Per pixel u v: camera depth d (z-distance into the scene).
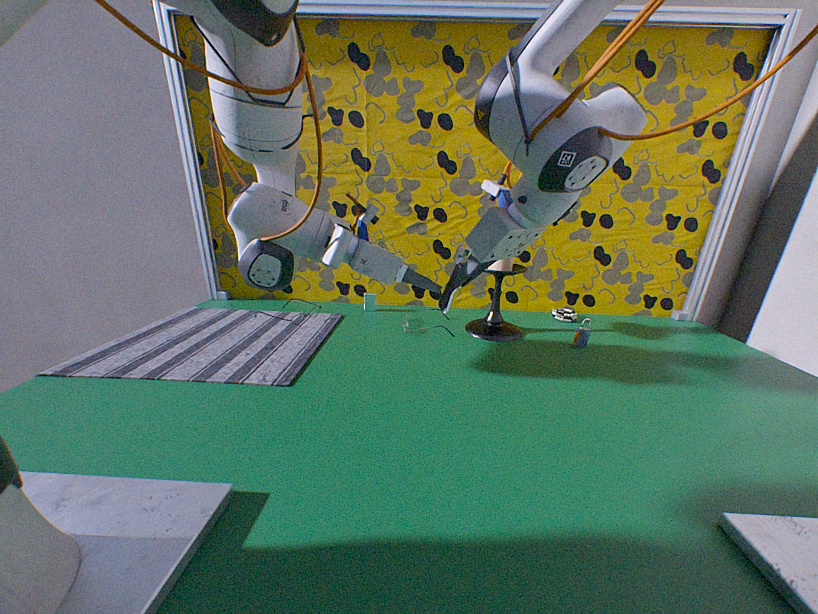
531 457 0.440
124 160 1.047
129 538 0.302
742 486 0.406
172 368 0.620
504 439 0.471
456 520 0.349
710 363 0.729
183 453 0.425
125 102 0.992
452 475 0.406
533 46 0.365
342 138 0.897
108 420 0.480
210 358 0.663
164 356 0.664
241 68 0.360
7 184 1.088
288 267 0.543
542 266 0.993
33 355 1.307
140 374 0.596
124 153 1.040
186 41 0.836
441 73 0.838
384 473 0.405
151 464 0.406
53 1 0.915
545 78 0.370
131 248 1.143
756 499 0.388
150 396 0.540
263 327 0.827
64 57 0.959
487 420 0.511
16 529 0.235
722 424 0.522
